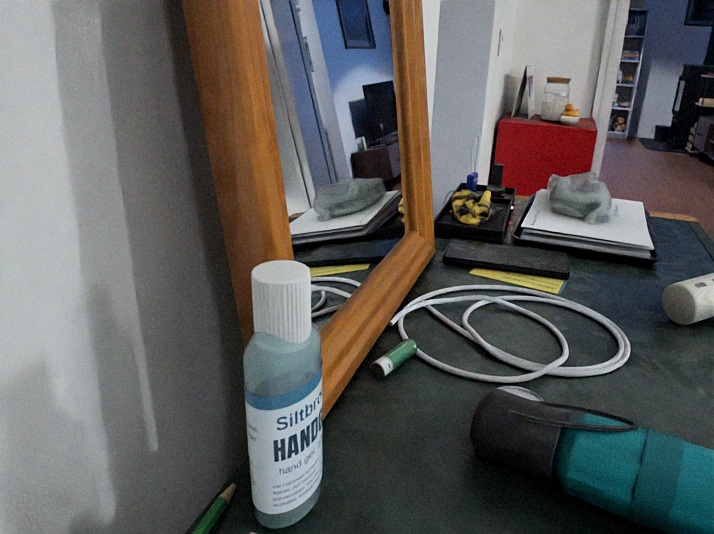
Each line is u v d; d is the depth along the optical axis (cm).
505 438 31.7
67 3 25.7
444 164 188.7
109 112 29.4
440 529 29.3
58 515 30.2
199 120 37.1
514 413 32.0
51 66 25.5
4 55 23.2
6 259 24.9
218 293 42.9
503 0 181.8
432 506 30.8
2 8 22.7
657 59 732.1
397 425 37.4
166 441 39.2
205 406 43.5
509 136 209.0
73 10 26.1
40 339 27.4
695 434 37.0
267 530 28.9
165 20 32.4
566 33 223.8
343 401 39.7
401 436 36.3
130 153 31.5
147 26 31.0
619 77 729.7
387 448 35.2
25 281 26.1
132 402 35.0
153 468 38.1
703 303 50.1
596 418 31.2
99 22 27.8
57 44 25.6
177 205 36.3
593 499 29.6
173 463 40.4
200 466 44.1
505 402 32.9
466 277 61.7
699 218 395.4
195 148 37.2
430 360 44.4
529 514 30.3
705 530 26.2
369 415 38.3
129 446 35.3
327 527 29.2
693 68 648.1
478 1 166.8
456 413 38.8
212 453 45.7
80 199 28.5
